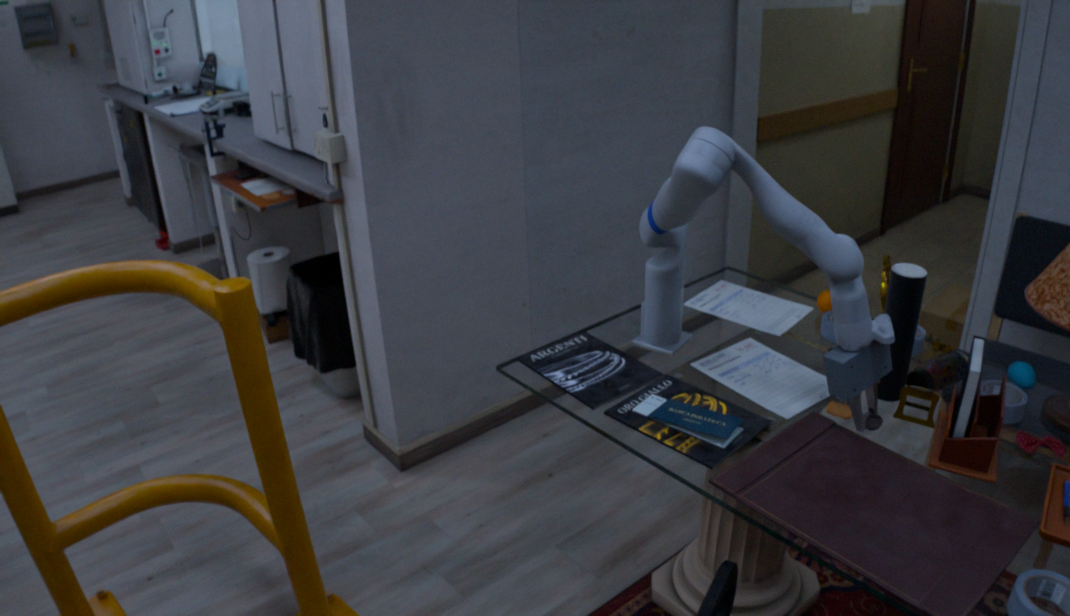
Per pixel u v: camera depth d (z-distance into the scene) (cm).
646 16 274.3
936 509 125.0
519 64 243.6
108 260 465.2
